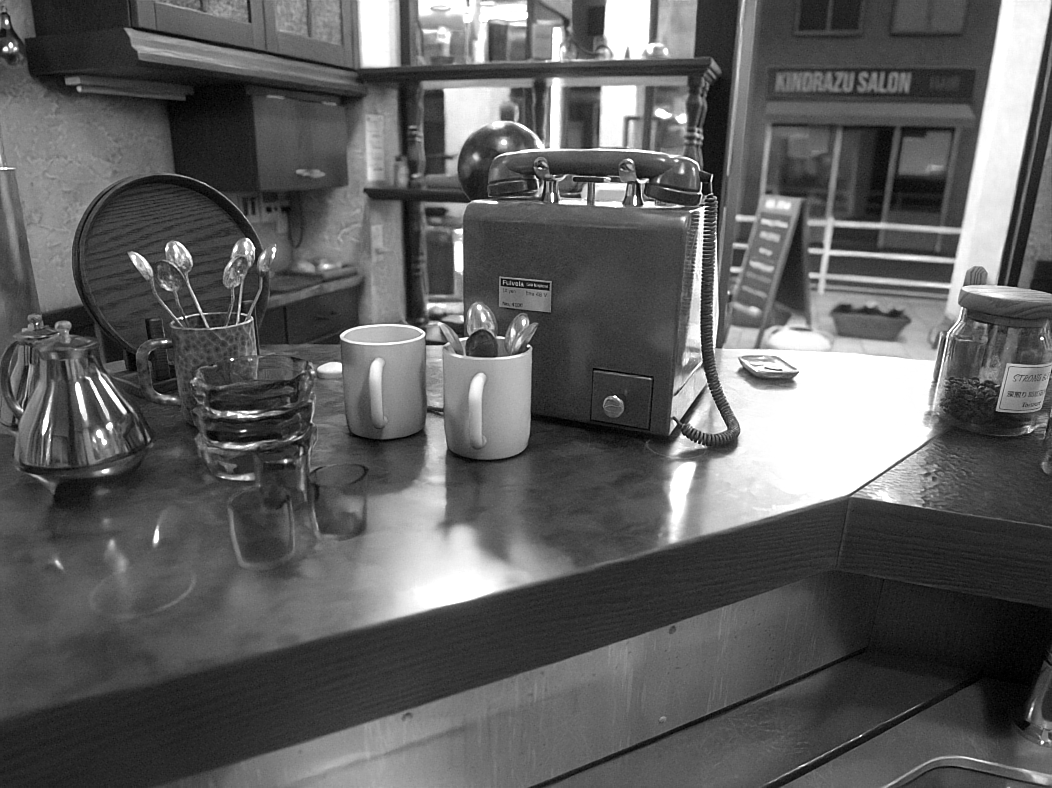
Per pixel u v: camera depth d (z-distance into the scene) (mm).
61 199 1675
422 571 455
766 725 610
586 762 562
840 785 548
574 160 672
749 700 640
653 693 574
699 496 564
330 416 722
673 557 495
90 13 1480
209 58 1628
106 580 435
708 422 725
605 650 532
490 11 2605
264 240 2374
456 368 600
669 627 557
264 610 411
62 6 1501
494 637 443
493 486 575
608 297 646
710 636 585
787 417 744
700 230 658
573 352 676
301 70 1940
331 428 691
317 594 428
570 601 463
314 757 442
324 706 402
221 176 1930
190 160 1951
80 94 1681
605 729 560
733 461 631
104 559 458
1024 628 647
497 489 570
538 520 523
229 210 870
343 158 2231
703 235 659
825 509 559
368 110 2280
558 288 664
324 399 772
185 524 505
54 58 1514
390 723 461
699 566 510
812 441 680
